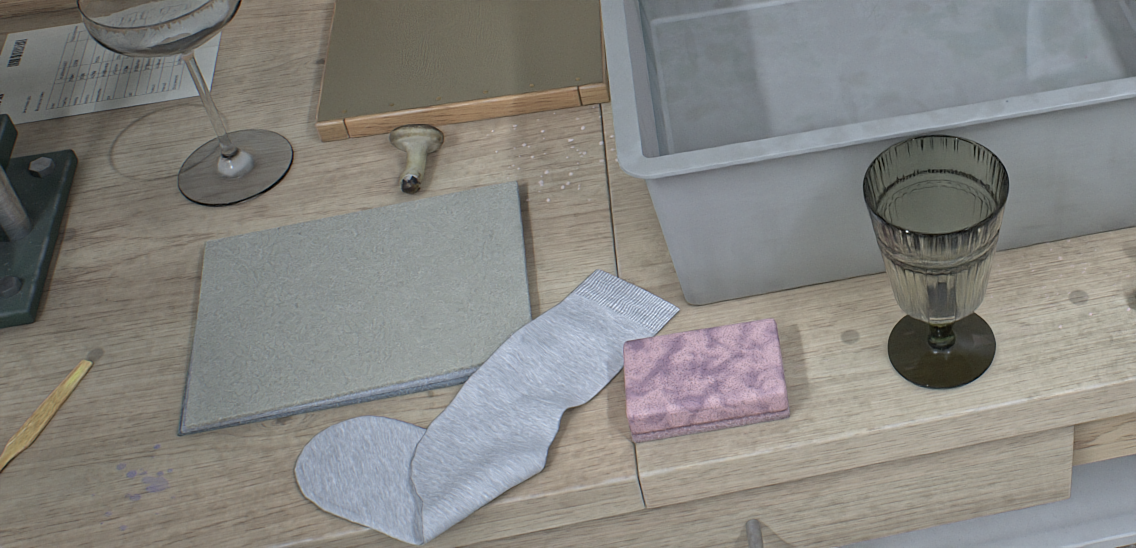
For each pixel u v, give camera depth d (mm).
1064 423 1033
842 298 1079
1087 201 1086
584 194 1165
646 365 1005
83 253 1136
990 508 1099
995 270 1094
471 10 1304
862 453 1008
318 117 1211
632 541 1036
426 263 1101
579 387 1025
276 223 1153
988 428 1019
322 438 1002
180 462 995
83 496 978
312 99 1257
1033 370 1027
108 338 1075
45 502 975
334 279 1092
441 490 956
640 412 977
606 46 1053
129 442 1008
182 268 1122
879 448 1008
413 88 1231
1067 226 1101
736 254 1046
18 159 1193
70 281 1116
